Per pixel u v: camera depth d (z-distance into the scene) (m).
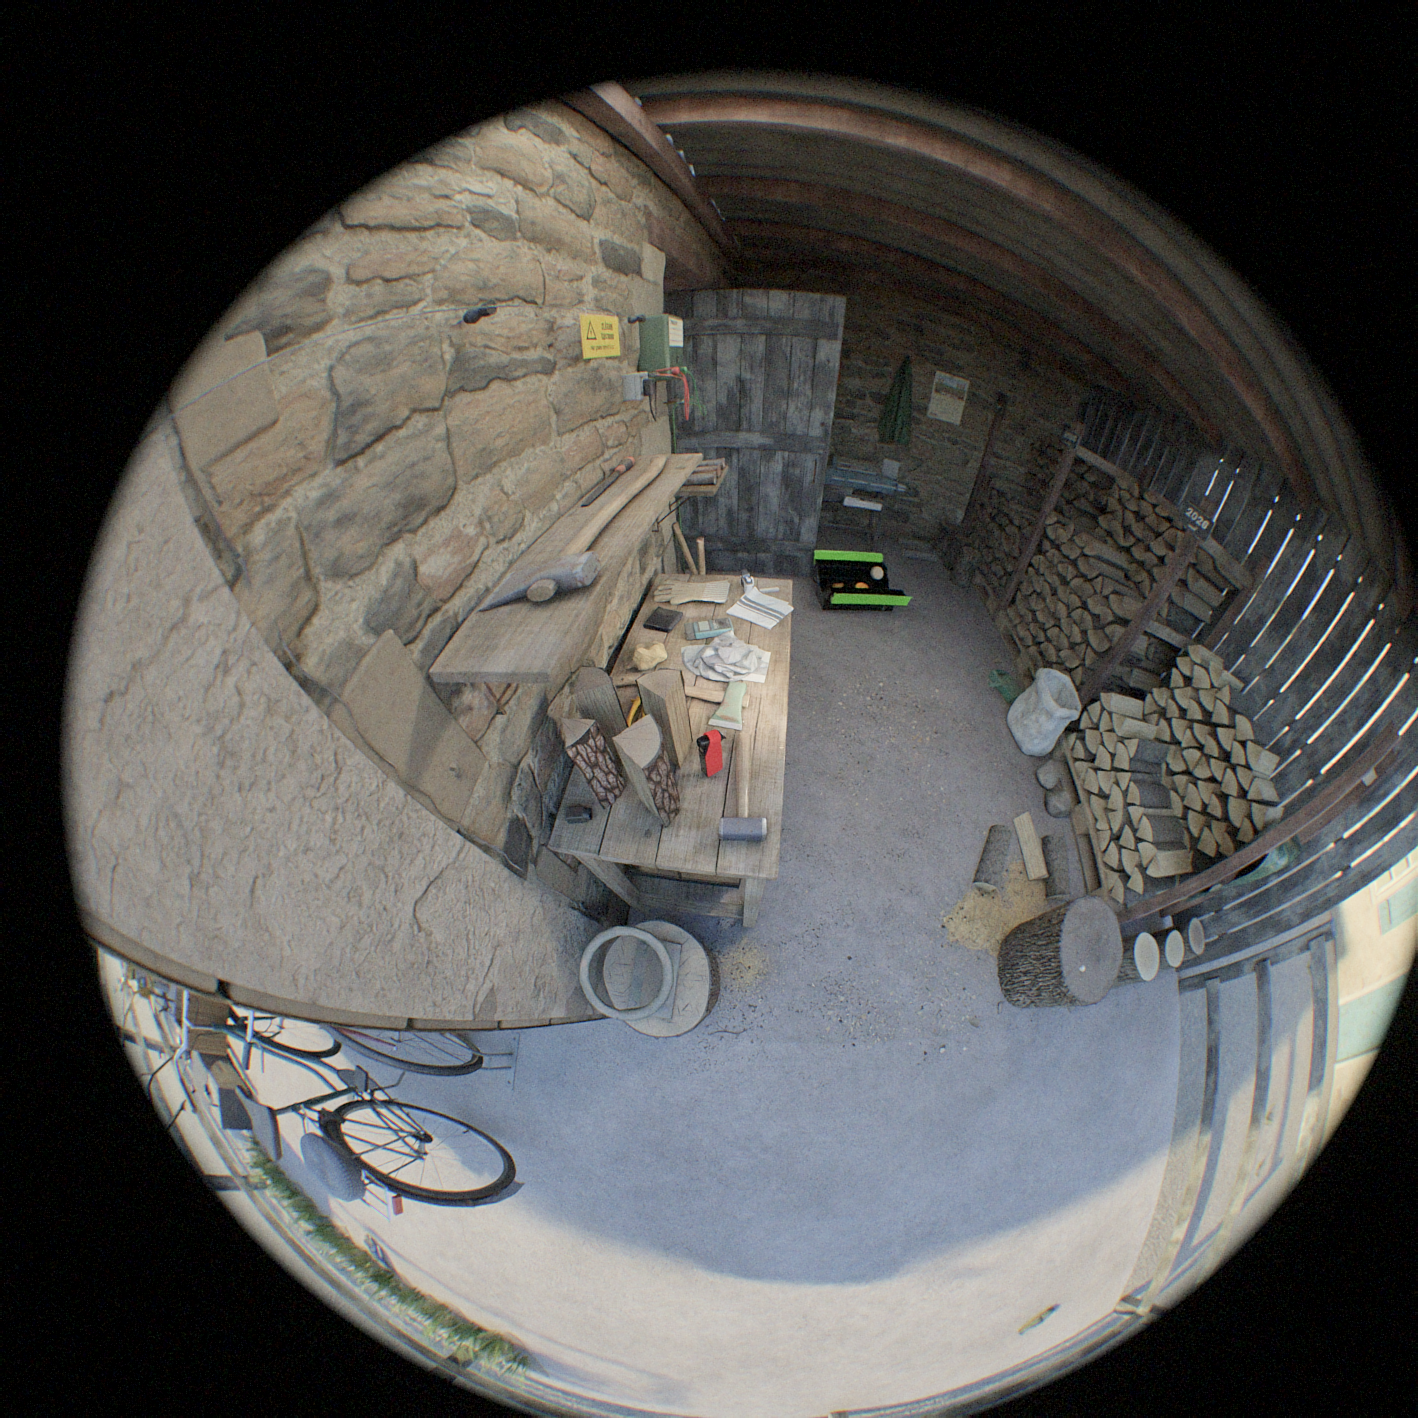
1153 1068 0.866
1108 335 0.517
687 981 0.928
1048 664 2.042
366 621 0.300
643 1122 0.992
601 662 1.073
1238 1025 0.763
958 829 1.685
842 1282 0.535
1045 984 1.015
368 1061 0.864
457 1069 0.741
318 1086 0.649
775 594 1.282
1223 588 0.946
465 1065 0.795
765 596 1.265
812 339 1.321
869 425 2.455
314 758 0.241
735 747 0.927
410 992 0.355
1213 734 1.031
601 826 0.805
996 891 1.512
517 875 0.697
